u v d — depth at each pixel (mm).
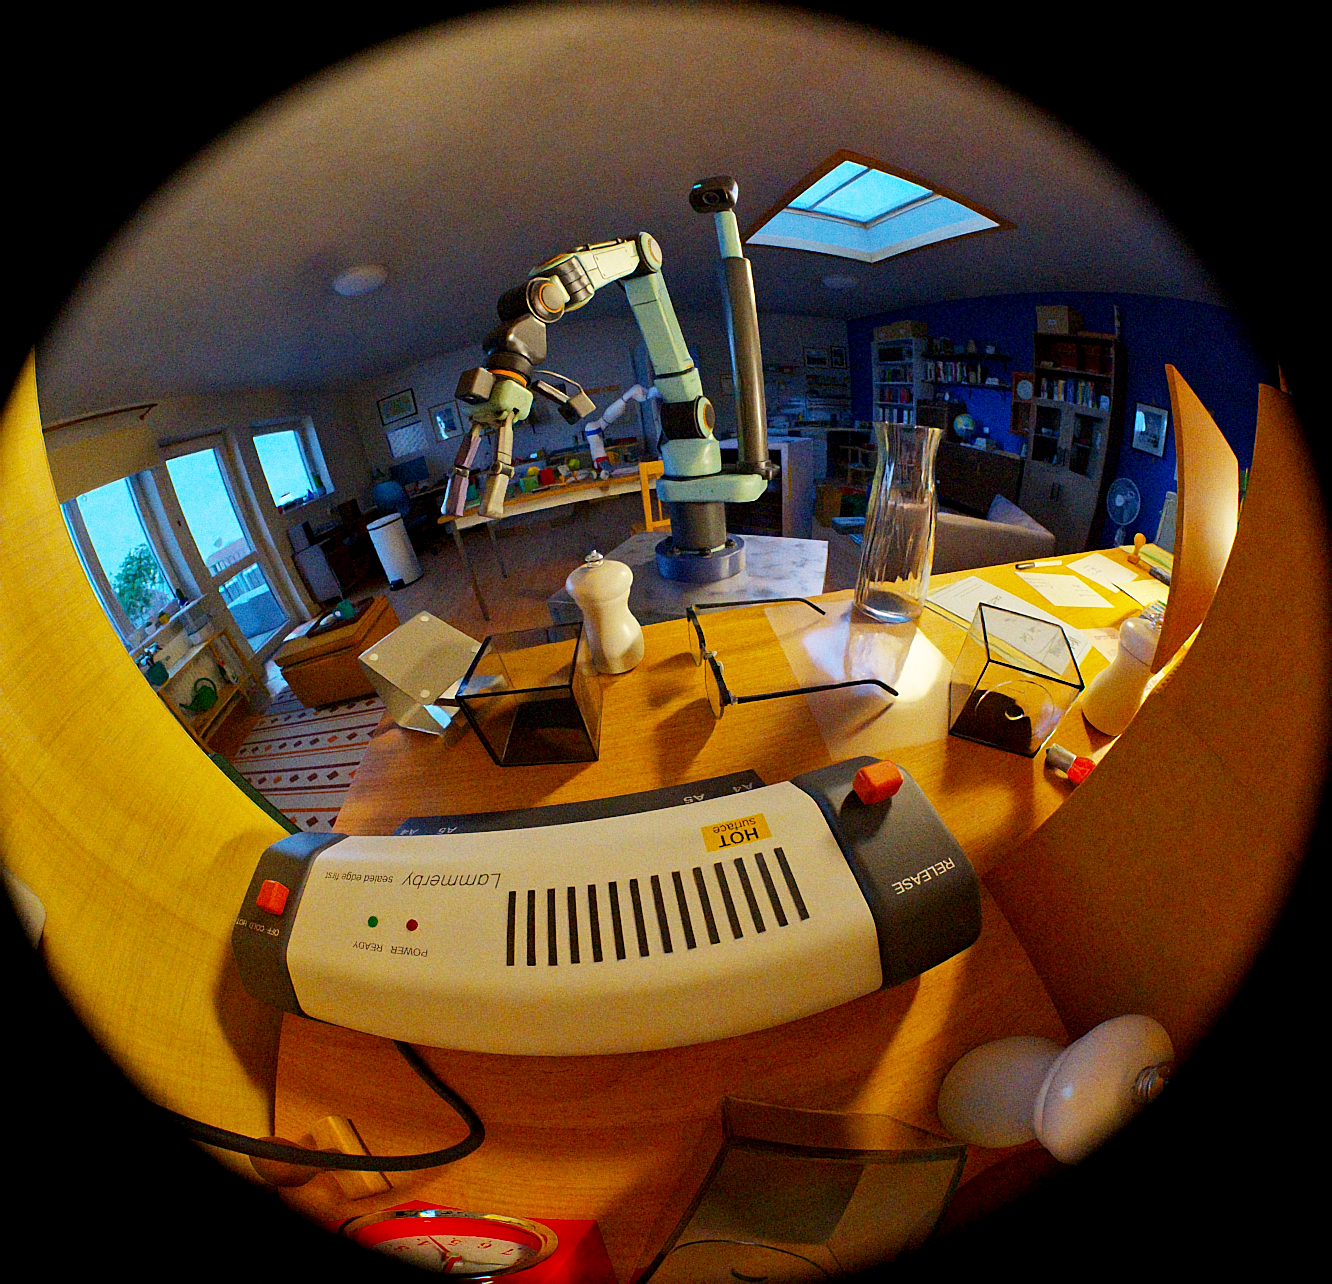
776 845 135
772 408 4705
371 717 1674
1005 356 2023
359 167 390
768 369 4307
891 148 482
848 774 161
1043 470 2089
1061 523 2079
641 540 916
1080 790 91
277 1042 86
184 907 86
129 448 832
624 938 110
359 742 1522
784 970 96
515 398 256
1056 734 205
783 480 2035
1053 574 410
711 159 816
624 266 313
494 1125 74
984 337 2197
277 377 2034
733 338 481
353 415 3805
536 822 216
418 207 820
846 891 112
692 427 557
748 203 1237
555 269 234
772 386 4577
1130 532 1560
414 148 416
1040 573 418
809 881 119
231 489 2054
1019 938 108
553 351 3983
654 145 706
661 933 111
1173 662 207
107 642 82
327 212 556
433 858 142
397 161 452
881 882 110
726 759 259
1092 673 241
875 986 90
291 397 2549
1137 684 155
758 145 673
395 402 3904
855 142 516
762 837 138
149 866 76
